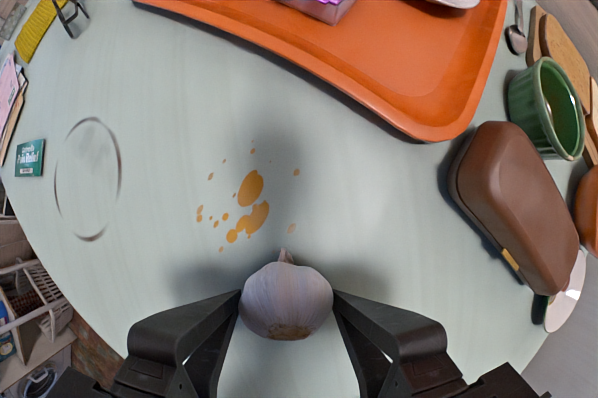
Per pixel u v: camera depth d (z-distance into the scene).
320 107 0.143
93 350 0.899
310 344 0.150
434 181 0.147
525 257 0.110
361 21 0.137
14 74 0.117
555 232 0.103
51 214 0.141
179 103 0.141
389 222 0.147
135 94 0.140
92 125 0.140
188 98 0.141
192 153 0.143
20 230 0.722
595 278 0.265
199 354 0.086
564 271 0.105
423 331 0.064
